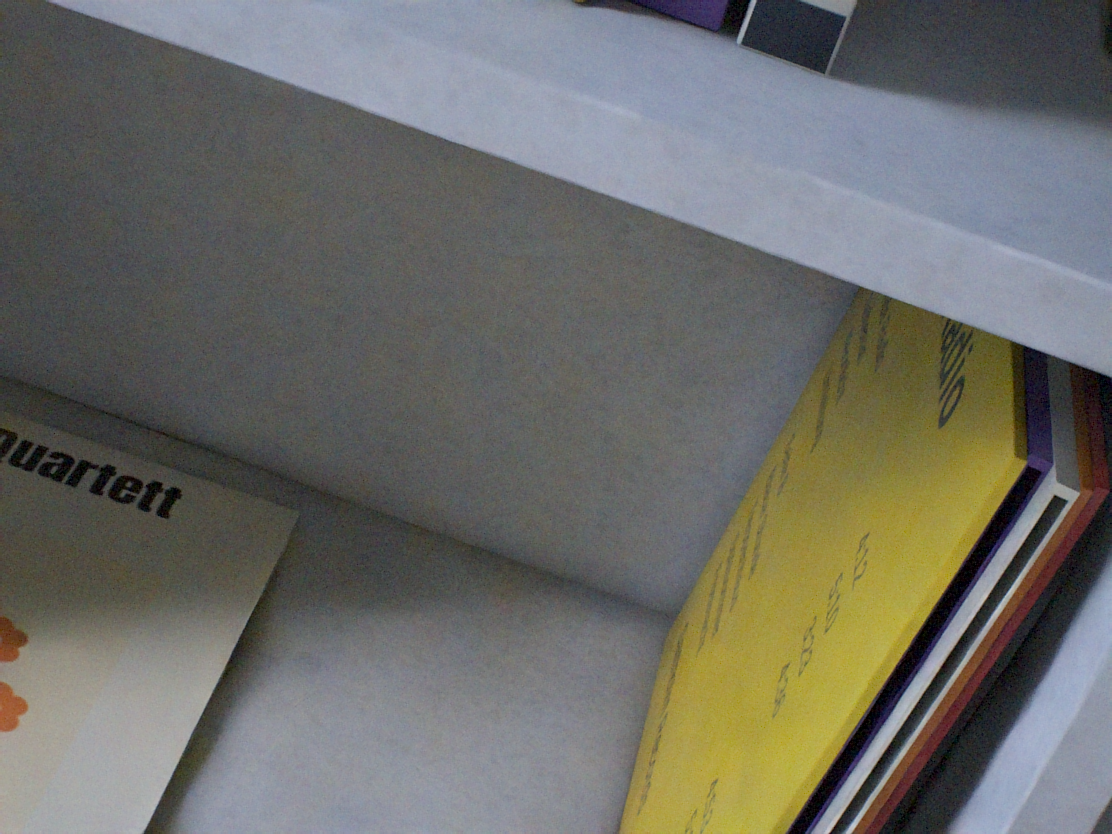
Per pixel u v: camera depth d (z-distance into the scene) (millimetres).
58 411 881
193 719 734
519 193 798
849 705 490
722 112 407
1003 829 461
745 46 442
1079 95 489
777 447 798
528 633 847
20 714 709
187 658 761
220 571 811
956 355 547
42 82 814
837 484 636
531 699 811
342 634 810
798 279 794
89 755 702
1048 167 438
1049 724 454
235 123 806
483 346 837
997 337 508
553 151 400
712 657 725
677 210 401
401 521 888
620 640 861
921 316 621
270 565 824
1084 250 402
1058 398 474
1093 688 435
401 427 865
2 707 709
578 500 867
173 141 816
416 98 400
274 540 839
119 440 876
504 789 761
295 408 871
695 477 849
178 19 401
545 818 754
